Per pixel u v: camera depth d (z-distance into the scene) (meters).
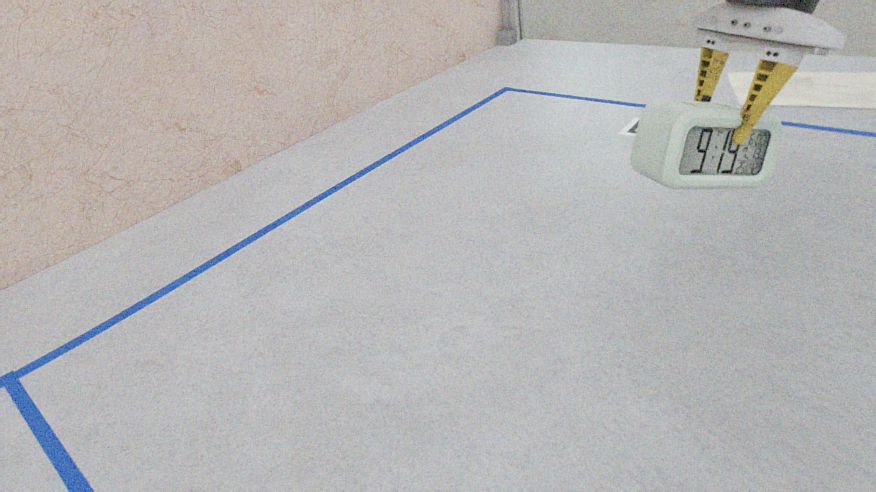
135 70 0.985
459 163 1.018
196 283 0.809
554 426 0.499
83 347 0.718
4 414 0.623
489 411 0.528
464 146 1.079
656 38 2.152
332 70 1.276
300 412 0.569
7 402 0.641
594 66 1.368
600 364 0.553
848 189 0.760
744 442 0.473
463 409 0.537
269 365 0.639
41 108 0.894
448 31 1.528
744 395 0.505
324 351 0.645
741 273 0.635
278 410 0.576
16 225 0.883
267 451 0.531
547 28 2.492
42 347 0.729
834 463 0.469
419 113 1.271
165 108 1.025
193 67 1.055
